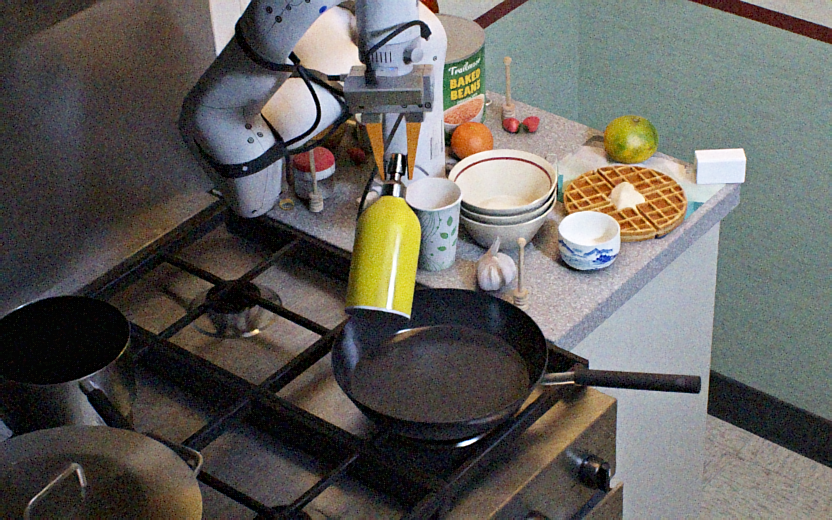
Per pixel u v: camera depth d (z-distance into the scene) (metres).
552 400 2.322
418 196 2.552
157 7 2.523
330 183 2.704
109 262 2.587
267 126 2.330
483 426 2.234
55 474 1.867
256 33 2.179
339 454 2.264
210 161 2.325
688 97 3.350
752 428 3.635
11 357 2.359
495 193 2.640
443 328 2.424
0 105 2.356
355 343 2.375
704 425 2.995
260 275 2.617
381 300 2.198
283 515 2.151
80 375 2.370
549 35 3.364
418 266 2.566
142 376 2.439
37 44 2.371
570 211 2.632
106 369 2.243
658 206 2.643
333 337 2.430
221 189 2.429
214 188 2.755
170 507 1.832
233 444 2.321
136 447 1.910
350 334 2.370
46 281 2.532
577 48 3.460
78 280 2.554
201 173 2.715
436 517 2.200
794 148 3.252
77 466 1.831
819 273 3.350
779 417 3.575
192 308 2.553
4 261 2.455
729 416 3.661
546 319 2.457
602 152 2.789
